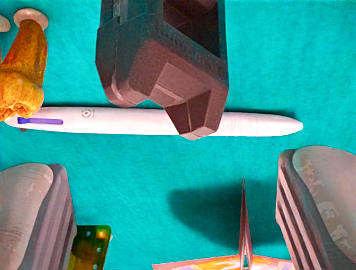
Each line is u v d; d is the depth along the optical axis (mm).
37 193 88
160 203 414
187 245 539
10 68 186
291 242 92
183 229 484
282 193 96
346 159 92
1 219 83
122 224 467
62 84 249
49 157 329
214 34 174
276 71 240
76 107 265
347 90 256
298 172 90
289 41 219
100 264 402
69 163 338
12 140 305
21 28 194
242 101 265
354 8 200
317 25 209
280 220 99
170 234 499
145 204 416
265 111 275
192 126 165
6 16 203
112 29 153
